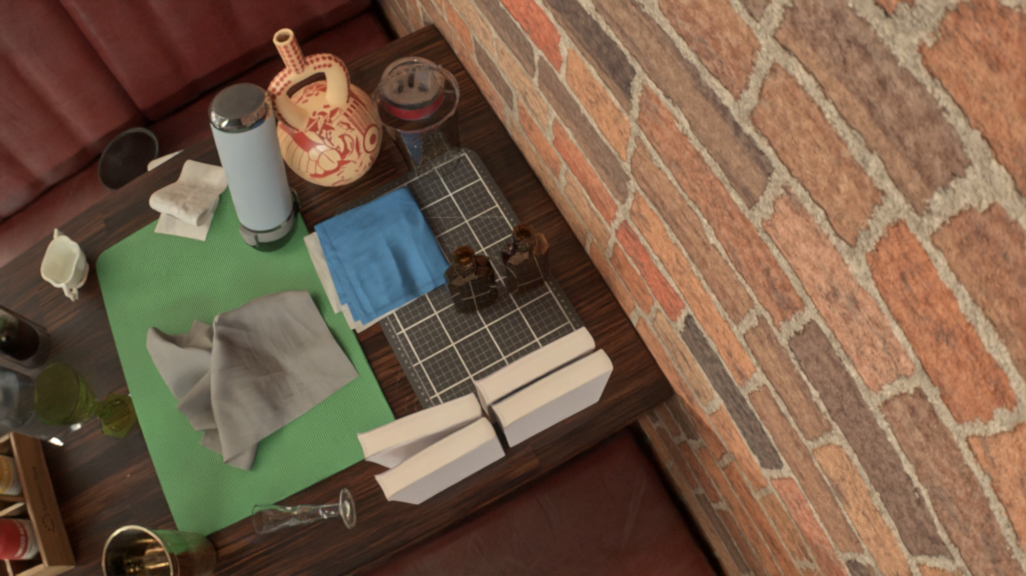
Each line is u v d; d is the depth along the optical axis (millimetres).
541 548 1103
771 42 356
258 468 861
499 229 966
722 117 451
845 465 514
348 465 860
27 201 1337
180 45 1282
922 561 443
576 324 916
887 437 432
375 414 882
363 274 942
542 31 681
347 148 899
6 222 1363
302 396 892
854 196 356
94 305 954
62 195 1378
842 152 348
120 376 914
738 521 890
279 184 869
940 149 273
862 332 411
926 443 386
